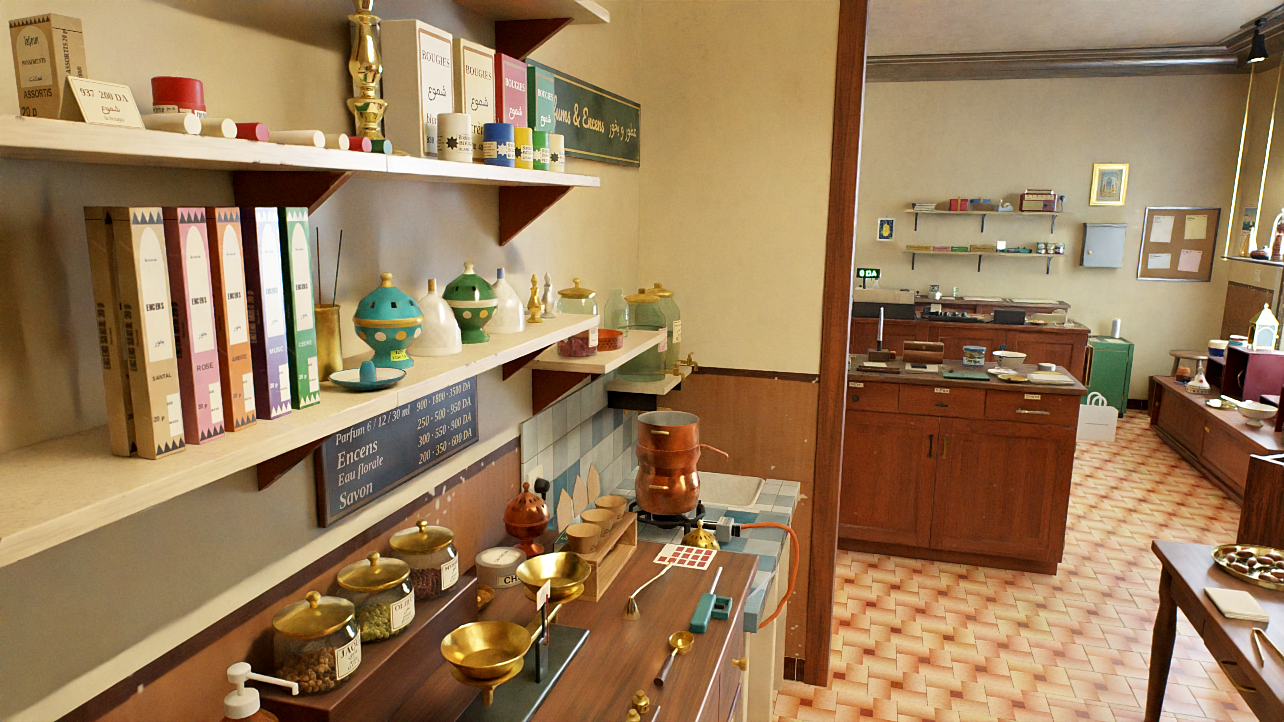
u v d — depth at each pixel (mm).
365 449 1351
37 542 625
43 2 814
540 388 2011
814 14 2537
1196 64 6308
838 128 2567
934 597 3605
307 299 974
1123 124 6705
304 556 1246
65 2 835
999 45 6290
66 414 865
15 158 784
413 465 1496
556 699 1298
